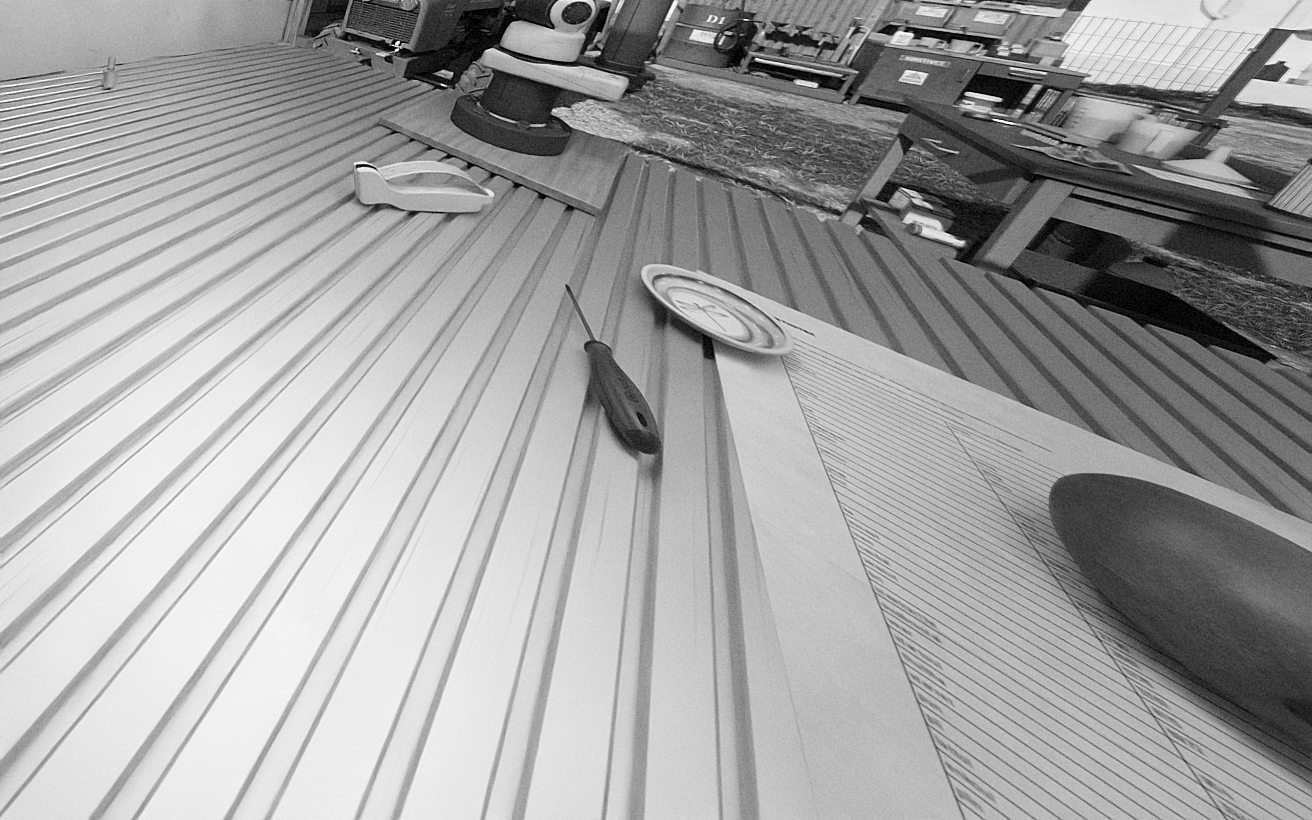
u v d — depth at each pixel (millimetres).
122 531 221
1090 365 395
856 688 192
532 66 659
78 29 814
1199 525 217
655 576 221
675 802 160
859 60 4600
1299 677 182
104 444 248
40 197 453
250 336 325
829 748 176
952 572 236
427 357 336
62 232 408
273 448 256
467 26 2865
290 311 359
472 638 193
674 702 183
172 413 276
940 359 381
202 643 183
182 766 156
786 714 183
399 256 429
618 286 437
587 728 174
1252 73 3508
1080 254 1412
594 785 162
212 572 204
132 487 231
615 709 180
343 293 376
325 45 2839
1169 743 187
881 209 1807
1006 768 176
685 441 288
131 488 230
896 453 296
